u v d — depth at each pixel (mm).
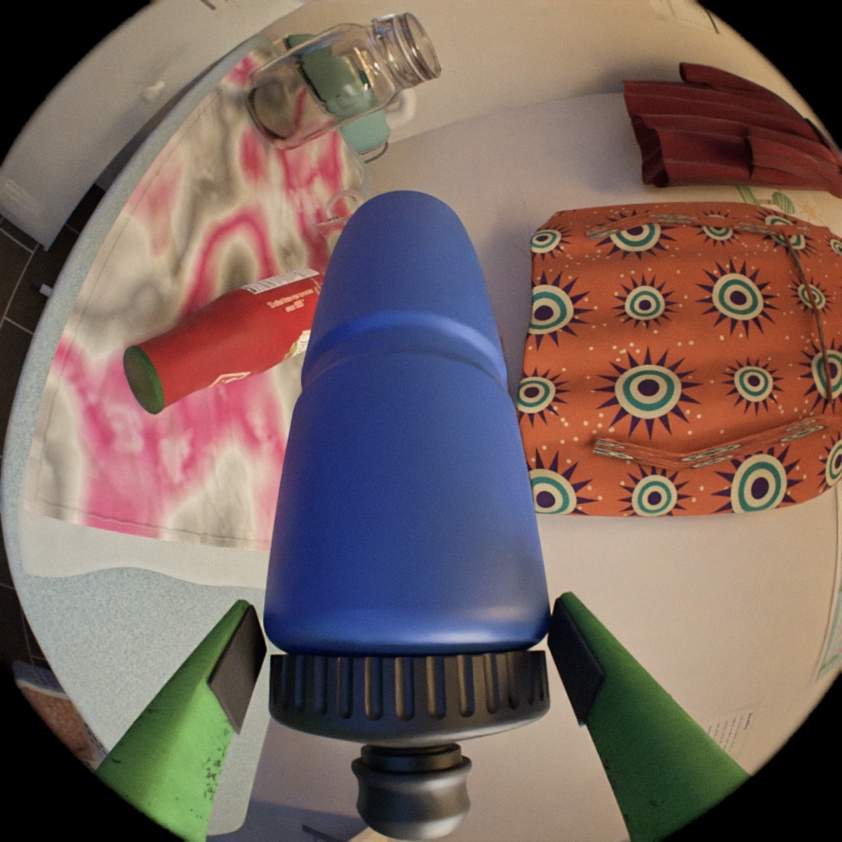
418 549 71
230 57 323
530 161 638
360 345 109
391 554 70
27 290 641
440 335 112
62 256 741
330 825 378
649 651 344
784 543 310
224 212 351
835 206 341
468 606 66
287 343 332
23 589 143
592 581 400
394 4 476
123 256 247
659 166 490
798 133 304
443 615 64
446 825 53
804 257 316
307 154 483
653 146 516
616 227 443
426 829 51
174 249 296
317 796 410
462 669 61
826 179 277
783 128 327
